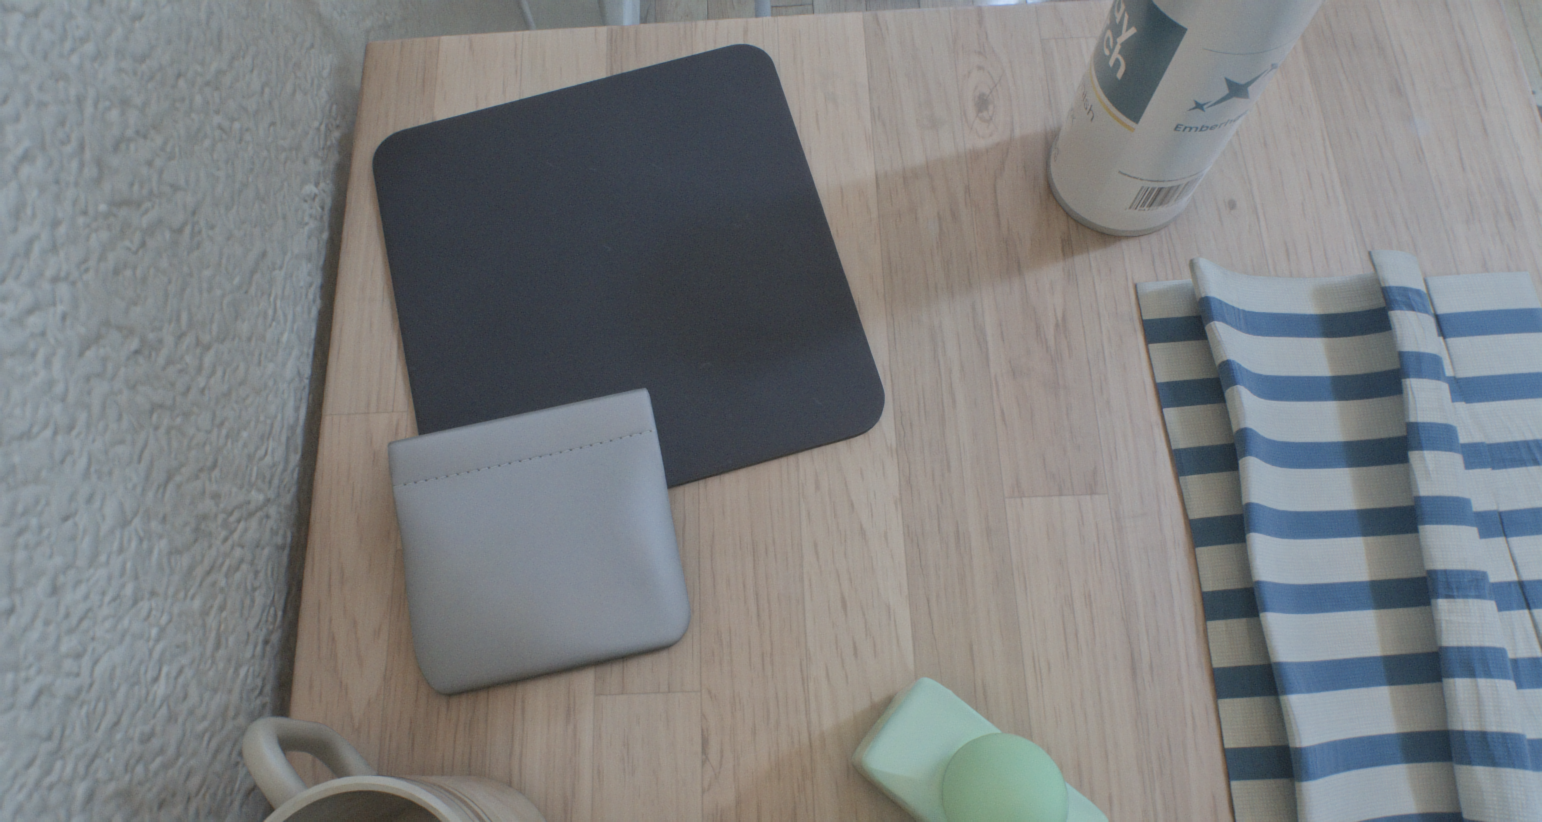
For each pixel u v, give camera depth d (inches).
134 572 12.82
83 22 12.20
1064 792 10.47
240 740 15.12
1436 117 17.75
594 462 15.80
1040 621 15.28
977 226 17.45
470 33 28.37
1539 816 13.85
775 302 16.98
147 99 13.43
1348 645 14.89
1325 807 13.55
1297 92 18.03
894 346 16.81
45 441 11.31
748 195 17.66
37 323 11.26
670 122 18.21
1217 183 17.51
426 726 15.20
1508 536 15.27
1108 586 15.40
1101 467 16.00
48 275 11.46
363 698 15.37
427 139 18.32
